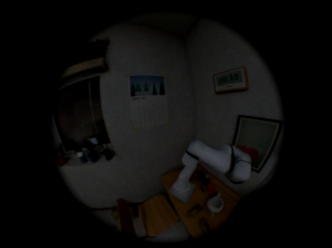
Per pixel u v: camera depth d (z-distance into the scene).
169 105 0.548
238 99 0.273
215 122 0.475
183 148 0.727
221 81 0.319
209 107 0.501
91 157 0.348
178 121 0.620
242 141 0.280
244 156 0.144
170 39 0.385
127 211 0.251
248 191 0.169
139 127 0.478
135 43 0.292
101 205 0.362
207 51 0.316
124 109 0.407
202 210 0.233
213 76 0.359
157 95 0.486
